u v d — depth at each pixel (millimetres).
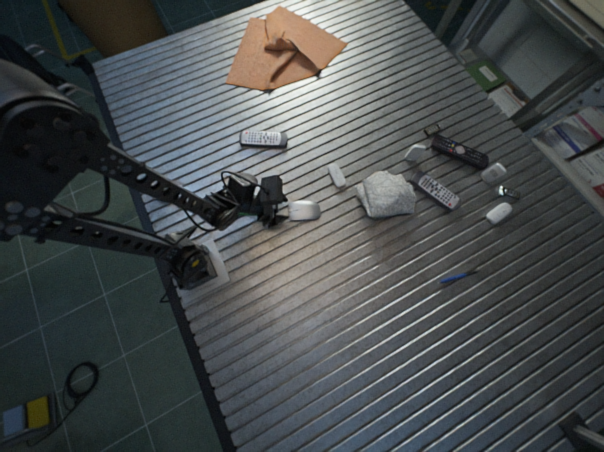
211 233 737
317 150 819
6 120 164
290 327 676
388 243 744
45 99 180
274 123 848
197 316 673
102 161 259
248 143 803
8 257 1546
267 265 712
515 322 672
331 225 746
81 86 1923
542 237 740
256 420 605
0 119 167
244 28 972
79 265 1535
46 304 1469
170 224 744
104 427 1299
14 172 183
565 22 961
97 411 1318
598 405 618
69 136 199
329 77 906
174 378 1364
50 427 1261
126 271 1526
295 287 695
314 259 717
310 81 900
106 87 888
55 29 2089
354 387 626
